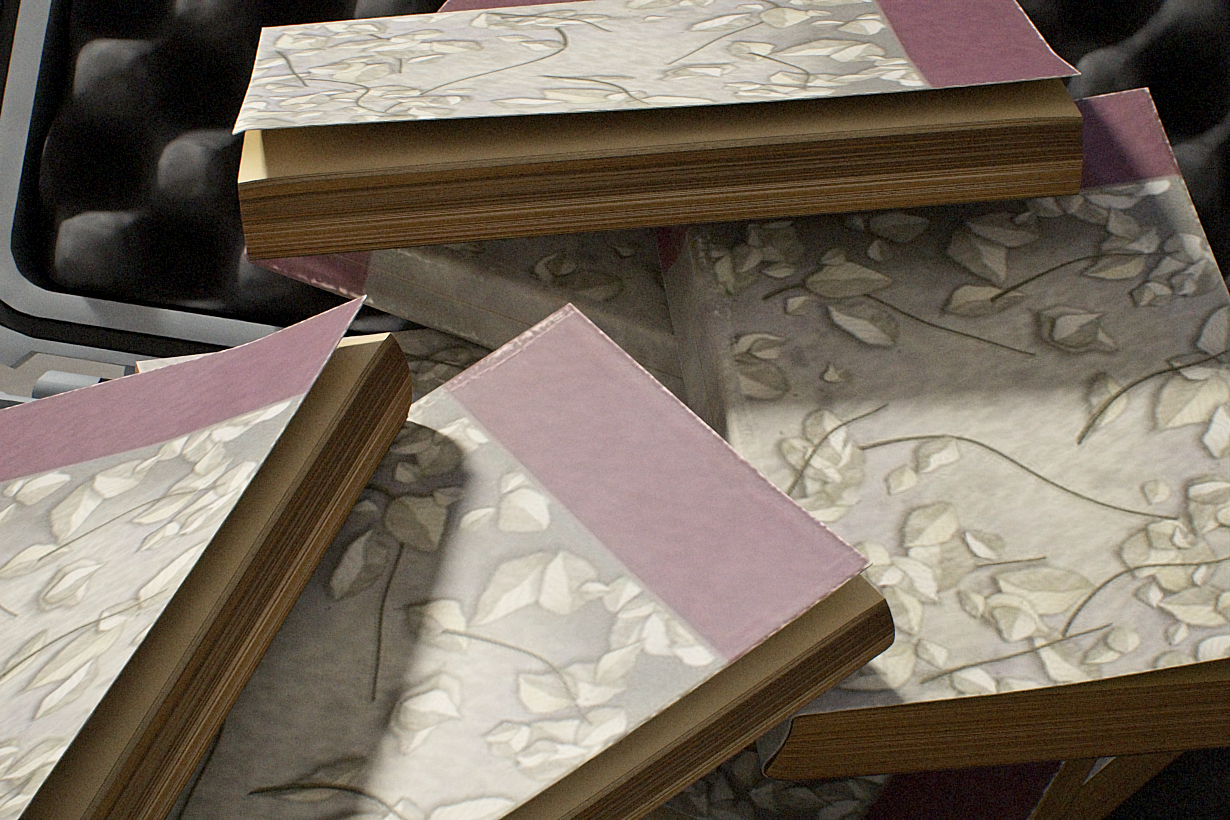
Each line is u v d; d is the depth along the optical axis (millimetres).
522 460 590
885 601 546
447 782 533
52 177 892
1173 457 613
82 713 504
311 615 576
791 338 644
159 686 519
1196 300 647
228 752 557
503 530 578
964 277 657
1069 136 634
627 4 721
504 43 696
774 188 636
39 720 511
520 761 532
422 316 694
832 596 548
